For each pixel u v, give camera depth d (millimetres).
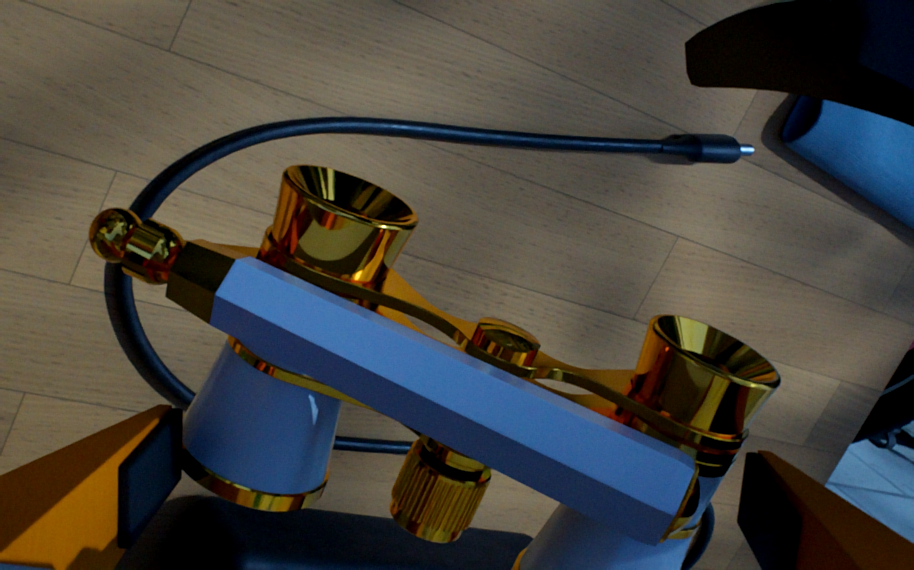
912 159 577
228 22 390
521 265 501
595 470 178
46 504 150
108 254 192
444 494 201
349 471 507
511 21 444
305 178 207
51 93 371
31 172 380
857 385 668
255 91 406
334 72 418
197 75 393
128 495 179
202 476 207
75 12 363
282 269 200
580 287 524
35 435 424
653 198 521
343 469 505
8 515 145
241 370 205
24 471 163
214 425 207
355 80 423
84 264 404
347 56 417
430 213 466
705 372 192
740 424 198
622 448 179
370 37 418
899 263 635
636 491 177
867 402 682
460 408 181
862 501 1543
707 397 194
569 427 180
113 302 416
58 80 371
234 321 188
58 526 152
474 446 183
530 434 180
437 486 201
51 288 402
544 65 460
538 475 181
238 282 187
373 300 199
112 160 392
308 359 186
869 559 151
